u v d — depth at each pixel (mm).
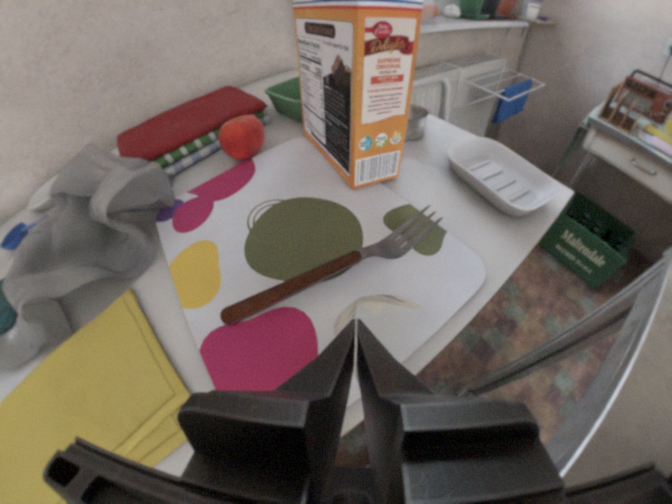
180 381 174
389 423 54
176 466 141
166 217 290
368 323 189
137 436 149
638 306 203
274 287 198
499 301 1097
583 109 1065
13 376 182
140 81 435
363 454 817
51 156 401
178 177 349
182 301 217
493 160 289
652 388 128
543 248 1221
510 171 273
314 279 200
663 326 152
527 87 867
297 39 257
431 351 175
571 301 1032
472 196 262
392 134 241
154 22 377
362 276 213
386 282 208
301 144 348
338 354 88
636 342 158
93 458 51
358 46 167
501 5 788
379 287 206
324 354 88
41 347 202
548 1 879
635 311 202
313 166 312
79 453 51
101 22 321
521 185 258
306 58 256
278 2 481
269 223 261
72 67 336
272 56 567
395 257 219
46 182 403
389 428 53
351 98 205
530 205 238
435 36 791
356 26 157
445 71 810
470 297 195
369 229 243
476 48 950
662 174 574
